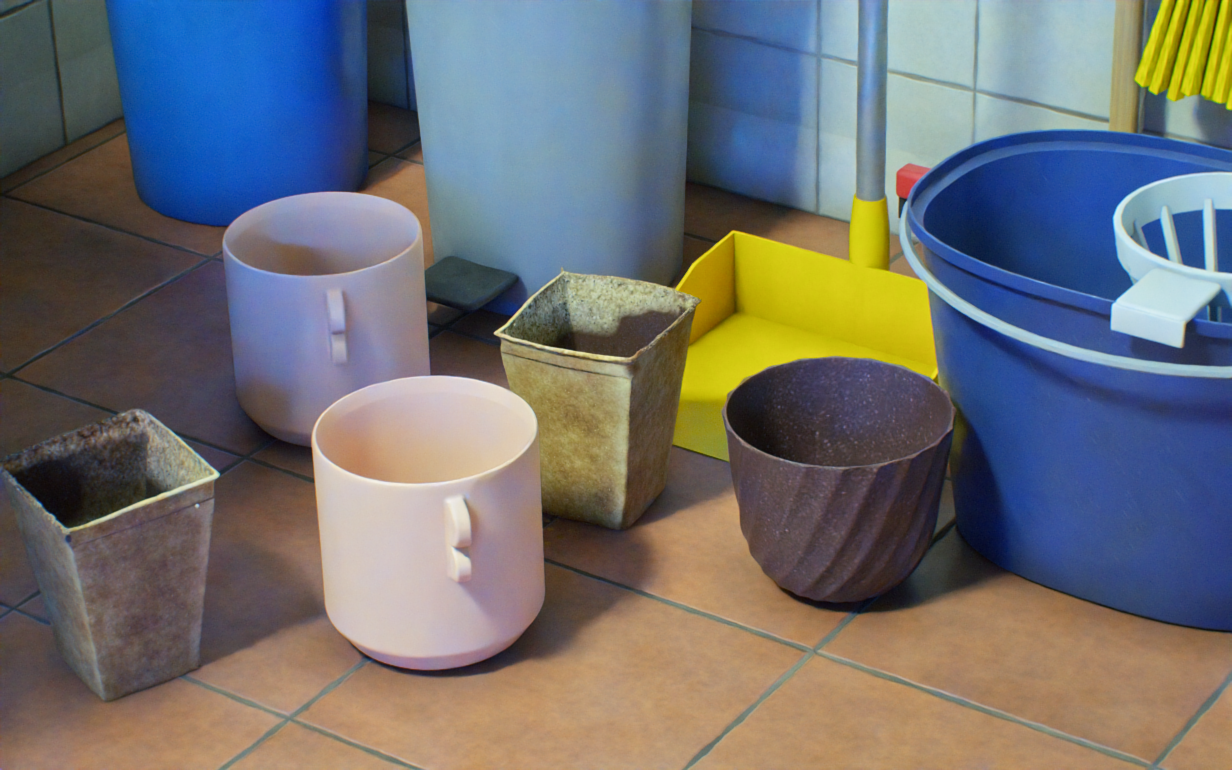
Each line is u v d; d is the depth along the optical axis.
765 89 2.621
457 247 2.485
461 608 1.988
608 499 2.169
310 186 2.652
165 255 2.605
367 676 2.025
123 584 1.960
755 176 2.666
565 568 2.140
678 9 2.408
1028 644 2.040
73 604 1.972
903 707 1.978
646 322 2.197
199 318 2.498
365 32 2.671
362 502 1.958
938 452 2.029
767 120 2.633
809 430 2.146
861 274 2.388
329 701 2.000
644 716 1.976
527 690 2.006
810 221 2.634
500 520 1.975
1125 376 1.966
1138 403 1.972
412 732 1.966
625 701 1.992
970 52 2.486
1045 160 2.178
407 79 2.856
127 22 2.589
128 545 1.945
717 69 2.642
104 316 2.505
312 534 2.189
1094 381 1.983
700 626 2.070
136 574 1.962
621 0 2.352
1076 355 1.933
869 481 1.999
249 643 2.064
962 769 1.916
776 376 2.122
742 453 2.030
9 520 2.216
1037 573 2.098
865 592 2.065
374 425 2.071
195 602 2.006
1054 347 1.941
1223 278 1.941
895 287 2.375
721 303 2.456
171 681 2.025
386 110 2.873
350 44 2.632
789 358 2.404
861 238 2.373
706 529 2.183
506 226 2.442
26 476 2.002
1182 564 2.024
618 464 2.148
